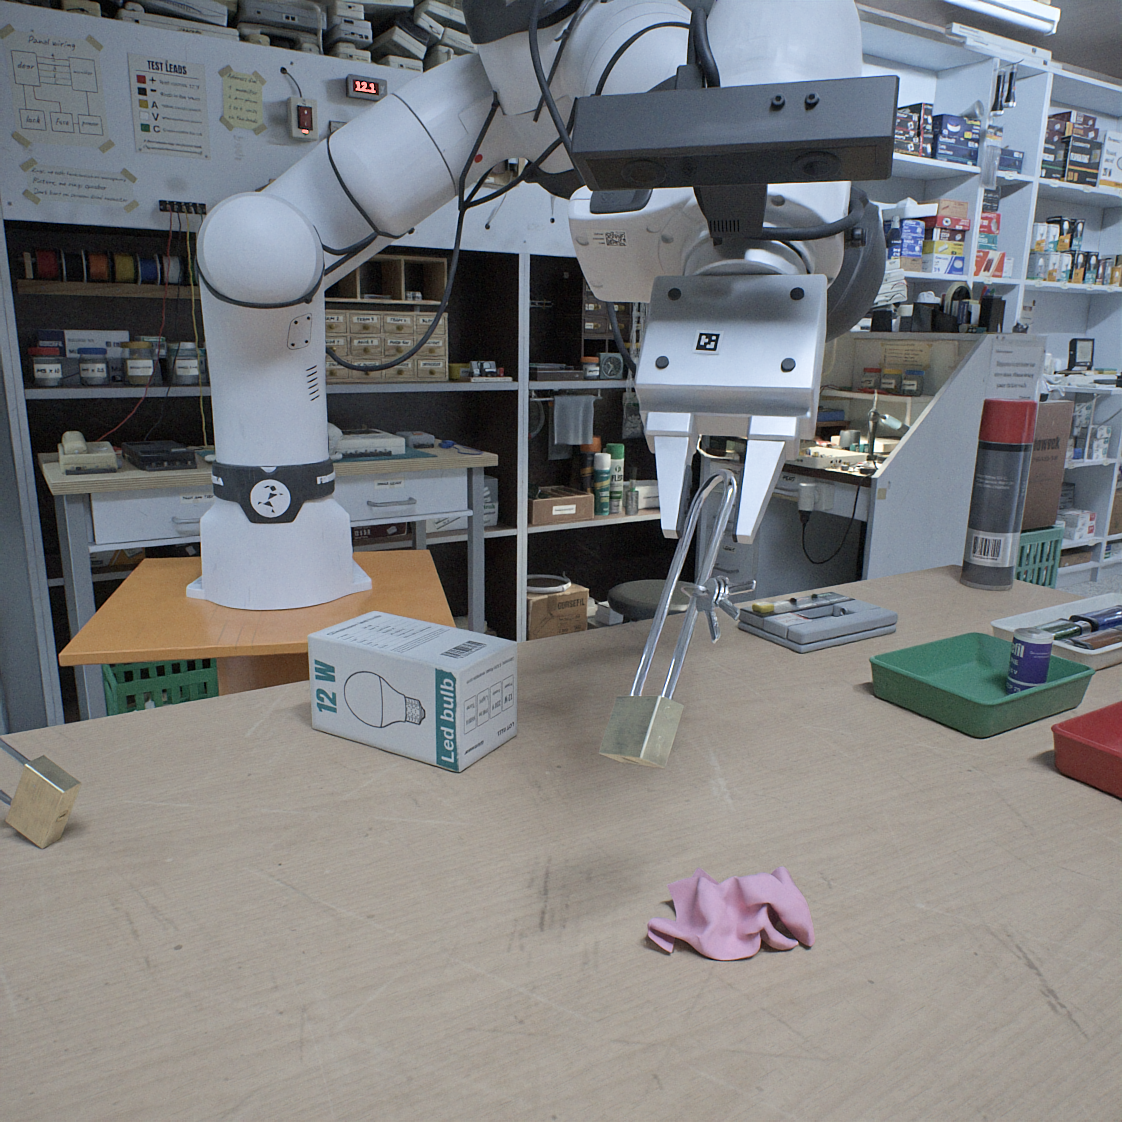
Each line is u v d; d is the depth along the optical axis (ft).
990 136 11.026
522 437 8.658
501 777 1.810
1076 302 14.107
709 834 1.619
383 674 1.864
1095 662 2.413
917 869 1.524
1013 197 11.990
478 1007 1.196
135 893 1.421
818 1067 1.109
